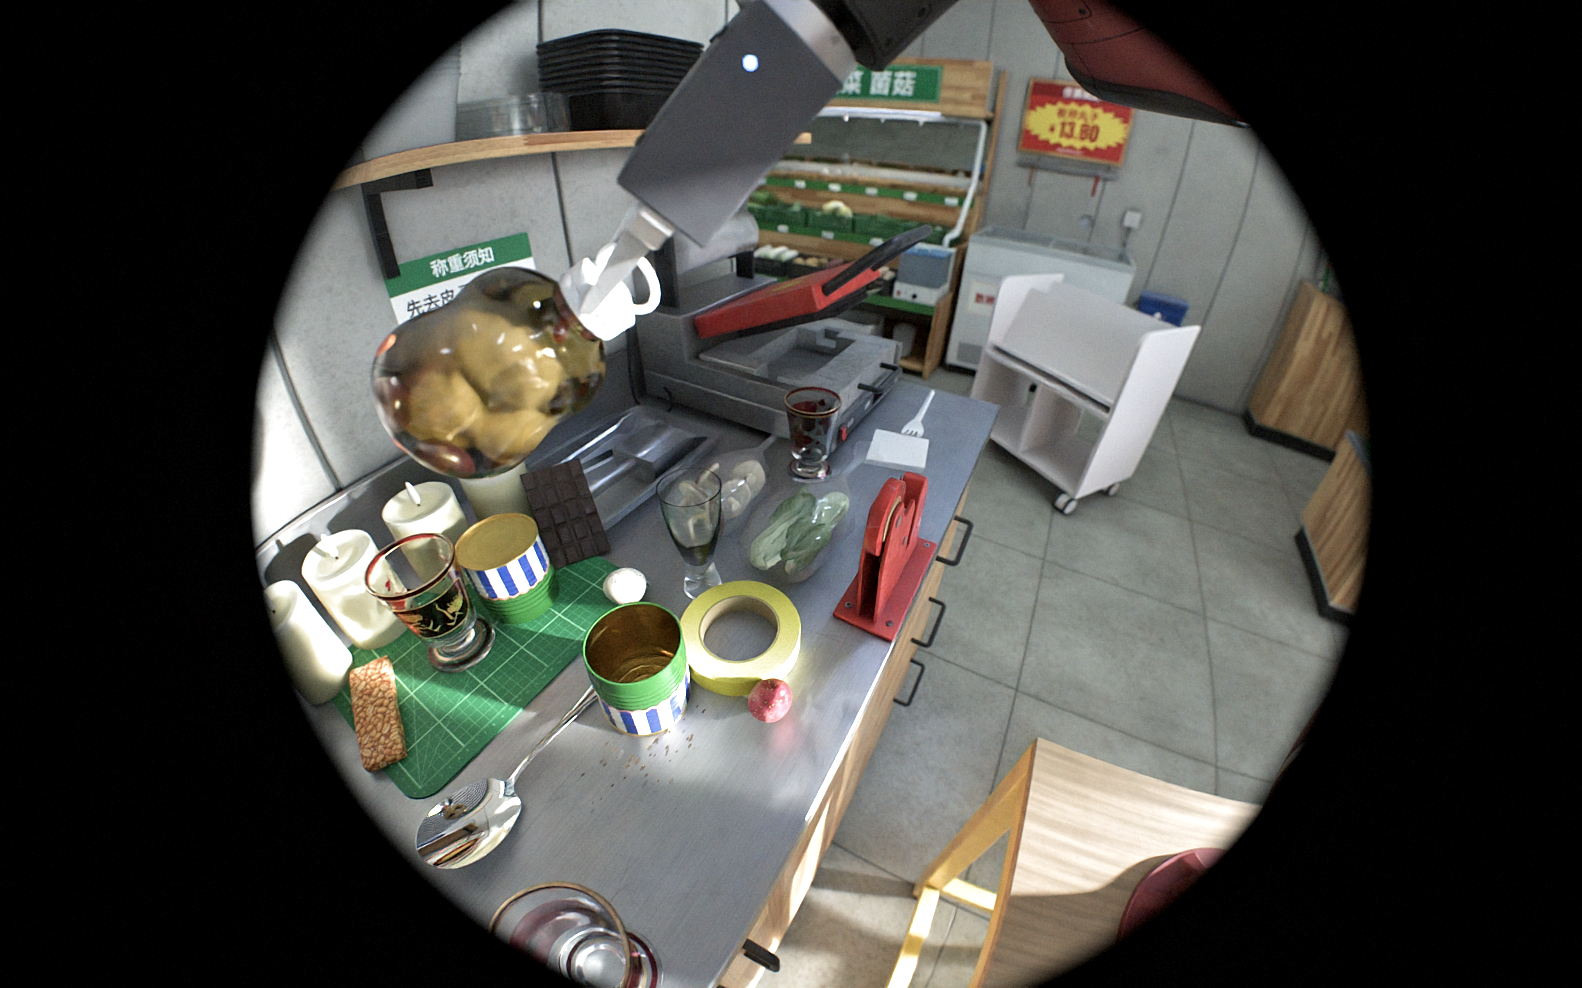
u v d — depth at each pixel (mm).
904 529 481
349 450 506
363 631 429
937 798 1117
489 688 429
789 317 706
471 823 331
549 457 702
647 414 834
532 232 632
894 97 2611
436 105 454
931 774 1164
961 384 2995
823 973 819
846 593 544
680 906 308
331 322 447
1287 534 1950
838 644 497
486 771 370
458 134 494
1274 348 2592
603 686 364
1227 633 1517
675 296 786
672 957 280
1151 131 2382
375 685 400
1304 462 2478
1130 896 388
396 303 497
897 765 1182
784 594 547
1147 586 1694
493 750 385
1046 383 1948
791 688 456
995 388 2390
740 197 189
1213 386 2901
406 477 560
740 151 177
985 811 631
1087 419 2712
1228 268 2538
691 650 457
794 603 537
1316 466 2452
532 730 404
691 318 786
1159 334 1563
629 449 721
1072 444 2259
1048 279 2134
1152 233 2657
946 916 909
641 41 489
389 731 367
